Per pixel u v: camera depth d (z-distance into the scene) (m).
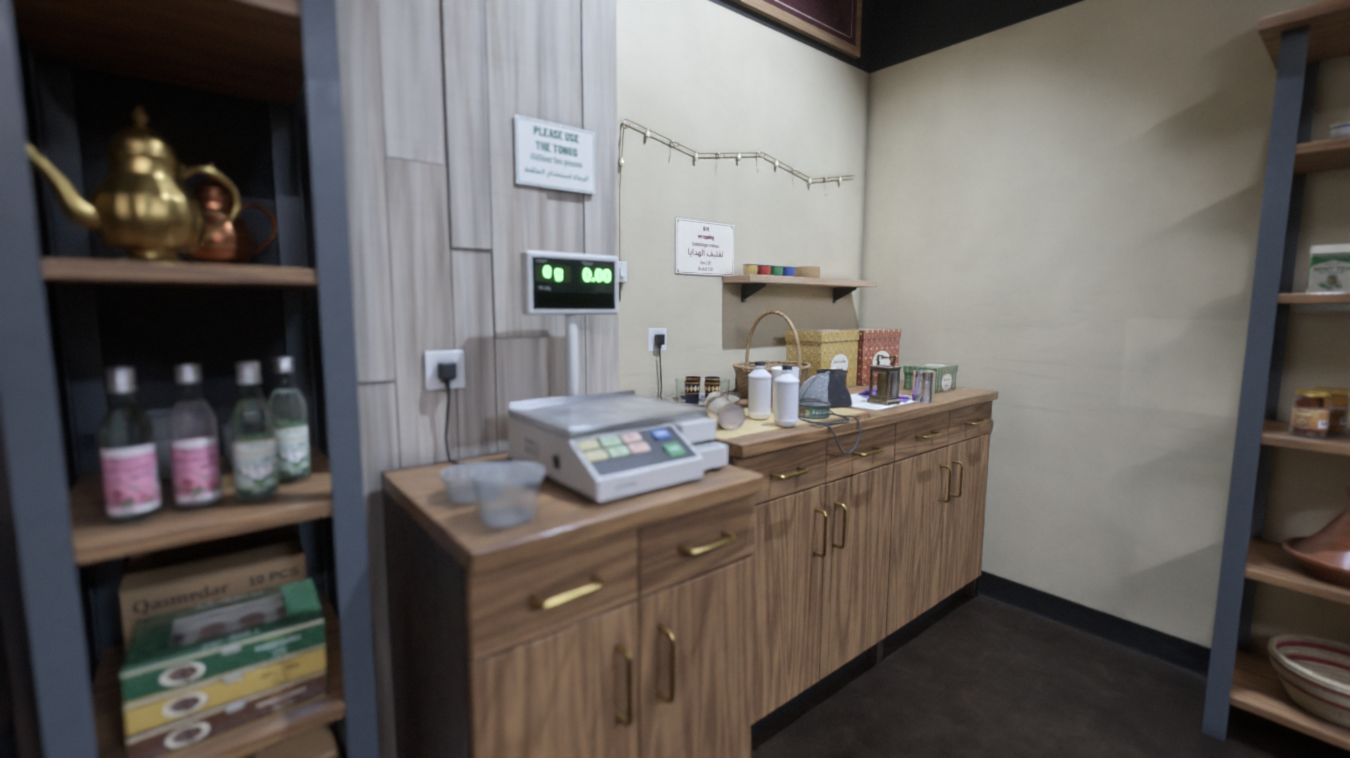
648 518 1.003
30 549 0.786
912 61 2.622
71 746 0.829
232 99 1.298
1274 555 1.711
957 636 2.207
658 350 2.125
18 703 0.939
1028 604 2.396
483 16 1.259
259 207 1.195
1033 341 2.320
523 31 1.318
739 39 2.241
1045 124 2.237
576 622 0.961
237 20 0.938
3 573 0.915
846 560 1.816
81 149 1.157
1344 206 1.674
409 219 1.206
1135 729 1.725
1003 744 1.663
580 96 1.430
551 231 1.413
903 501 2.009
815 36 2.482
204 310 1.300
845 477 1.781
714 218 2.241
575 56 1.412
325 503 1.009
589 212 1.470
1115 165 2.078
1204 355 1.928
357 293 1.156
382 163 1.163
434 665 0.991
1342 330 1.692
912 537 2.073
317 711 1.038
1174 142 1.950
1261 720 1.765
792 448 1.596
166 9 0.904
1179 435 1.991
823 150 2.621
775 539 1.584
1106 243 2.113
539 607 0.869
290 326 1.386
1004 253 2.380
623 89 1.934
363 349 1.171
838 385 1.988
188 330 1.285
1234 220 1.851
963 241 2.503
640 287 2.049
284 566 1.215
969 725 1.738
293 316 1.388
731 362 2.370
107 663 1.174
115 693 1.084
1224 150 1.858
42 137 1.096
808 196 2.584
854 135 2.757
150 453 0.920
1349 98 1.653
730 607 1.187
